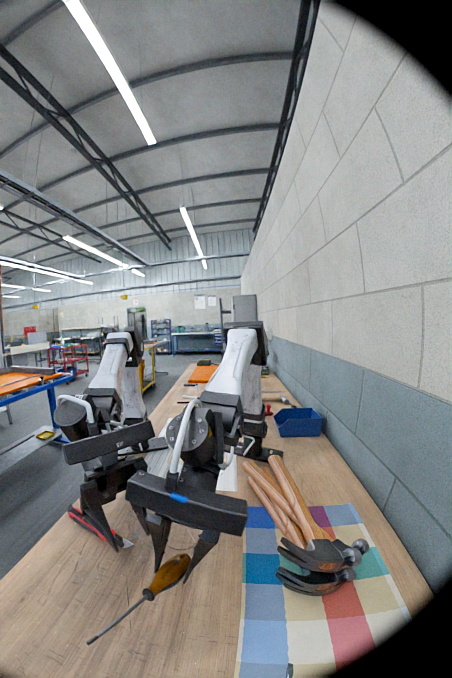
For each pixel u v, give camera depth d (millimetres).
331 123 376
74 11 497
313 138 500
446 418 184
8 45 1106
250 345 432
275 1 765
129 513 424
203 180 4572
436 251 198
